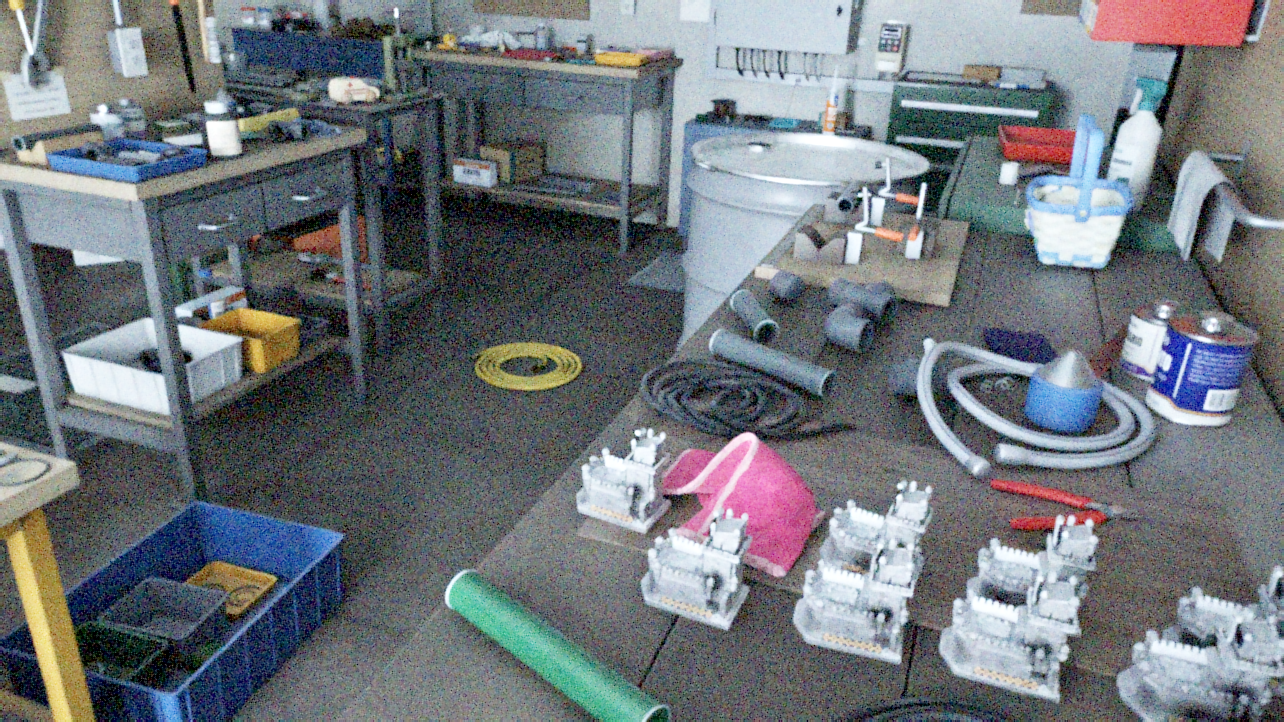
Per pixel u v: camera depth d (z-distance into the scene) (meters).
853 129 4.333
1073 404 1.032
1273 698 0.678
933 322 1.351
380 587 2.147
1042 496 0.910
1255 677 0.629
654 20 4.635
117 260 4.143
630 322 3.710
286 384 3.089
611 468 0.879
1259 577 0.816
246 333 2.832
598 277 4.198
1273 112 1.432
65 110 2.354
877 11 4.254
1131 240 1.779
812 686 0.673
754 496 0.832
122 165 2.016
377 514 2.416
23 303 2.338
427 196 3.397
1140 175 1.786
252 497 2.468
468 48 4.479
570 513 0.864
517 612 0.686
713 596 0.738
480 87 4.420
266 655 1.845
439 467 2.640
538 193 4.675
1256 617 0.689
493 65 4.360
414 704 0.643
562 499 0.885
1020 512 0.889
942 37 4.196
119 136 2.355
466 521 2.400
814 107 4.507
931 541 0.839
